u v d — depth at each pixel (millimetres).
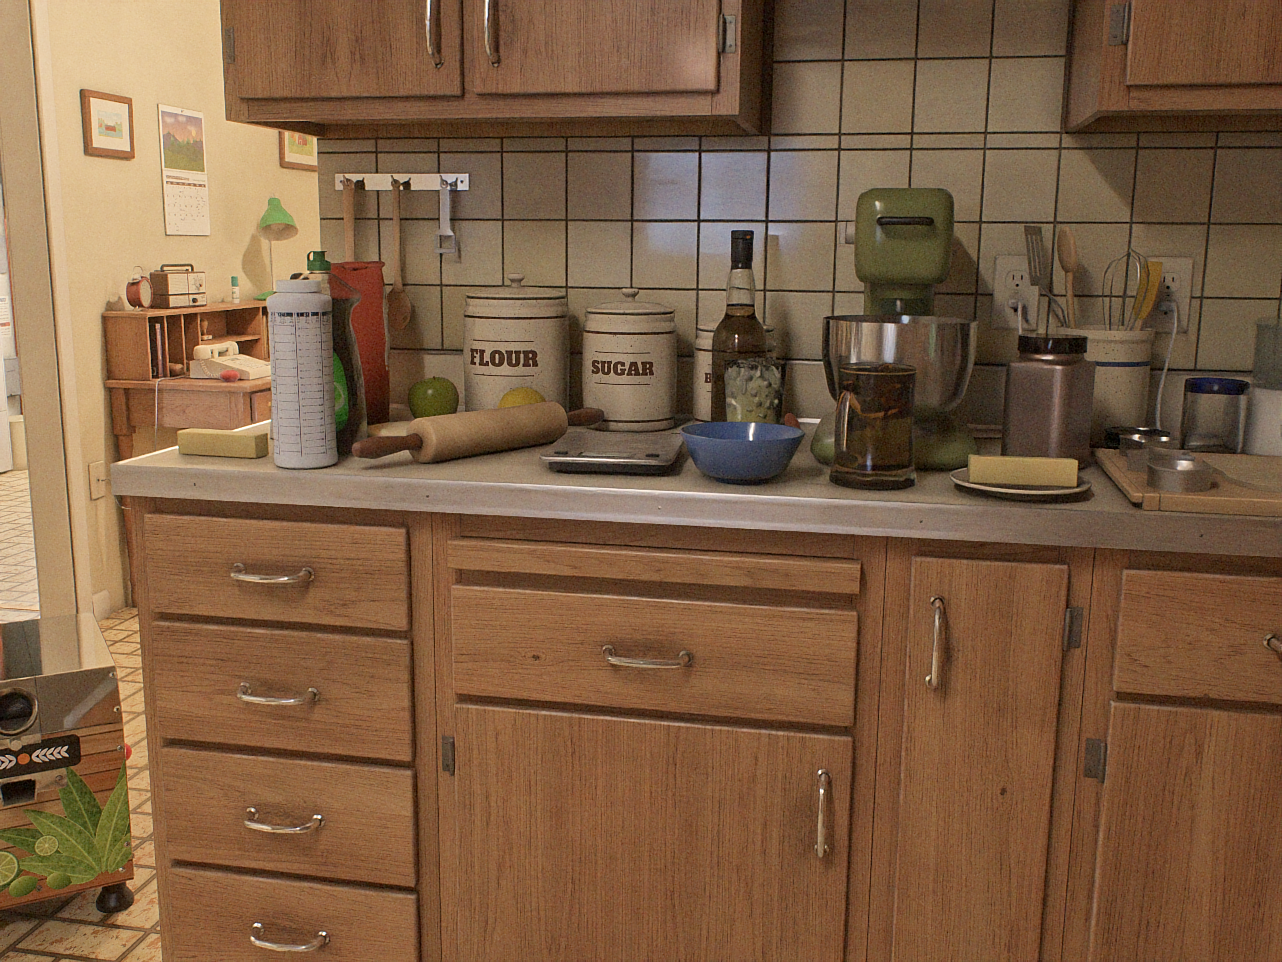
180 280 4117
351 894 1645
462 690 1557
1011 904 1466
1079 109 1726
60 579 3817
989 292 1923
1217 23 1515
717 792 1514
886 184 1924
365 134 2079
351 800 1619
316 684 1597
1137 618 1376
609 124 1995
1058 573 1384
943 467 1576
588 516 1462
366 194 2094
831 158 1934
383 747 1595
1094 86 1606
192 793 1665
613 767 1536
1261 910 1408
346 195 2069
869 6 1882
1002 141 1880
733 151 1963
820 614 1447
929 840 1471
